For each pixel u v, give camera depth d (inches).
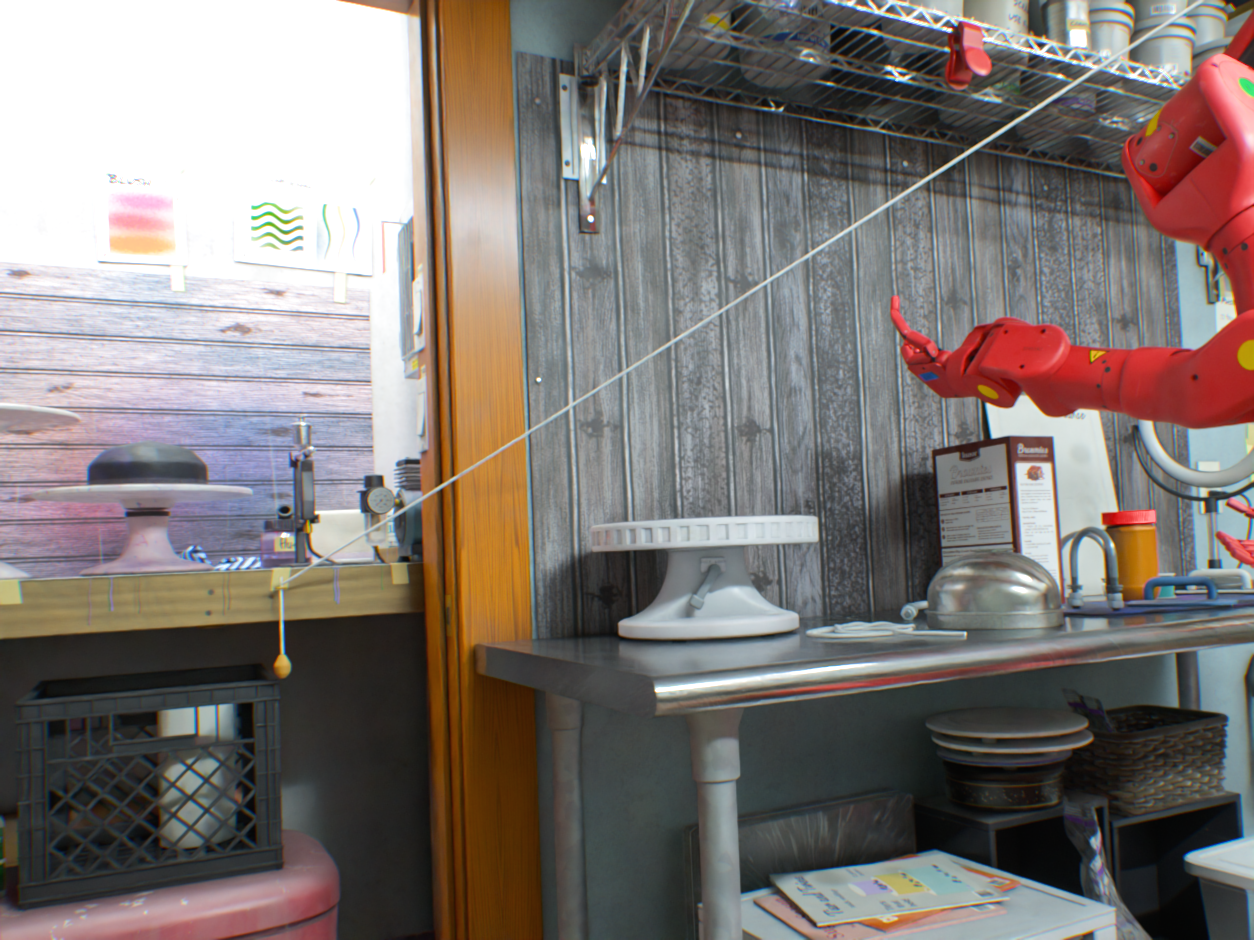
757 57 67.97
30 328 82.70
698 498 69.41
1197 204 44.85
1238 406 43.77
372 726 93.05
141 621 59.77
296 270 92.40
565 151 66.23
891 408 77.39
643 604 67.05
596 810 64.92
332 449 92.81
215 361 88.84
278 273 91.68
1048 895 58.59
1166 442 91.35
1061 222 86.91
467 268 62.46
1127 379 48.34
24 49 83.74
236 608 62.12
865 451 76.08
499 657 57.19
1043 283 85.52
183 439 87.33
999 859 74.87
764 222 73.14
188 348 87.91
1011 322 54.94
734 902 44.47
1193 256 94.78
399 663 94.47
